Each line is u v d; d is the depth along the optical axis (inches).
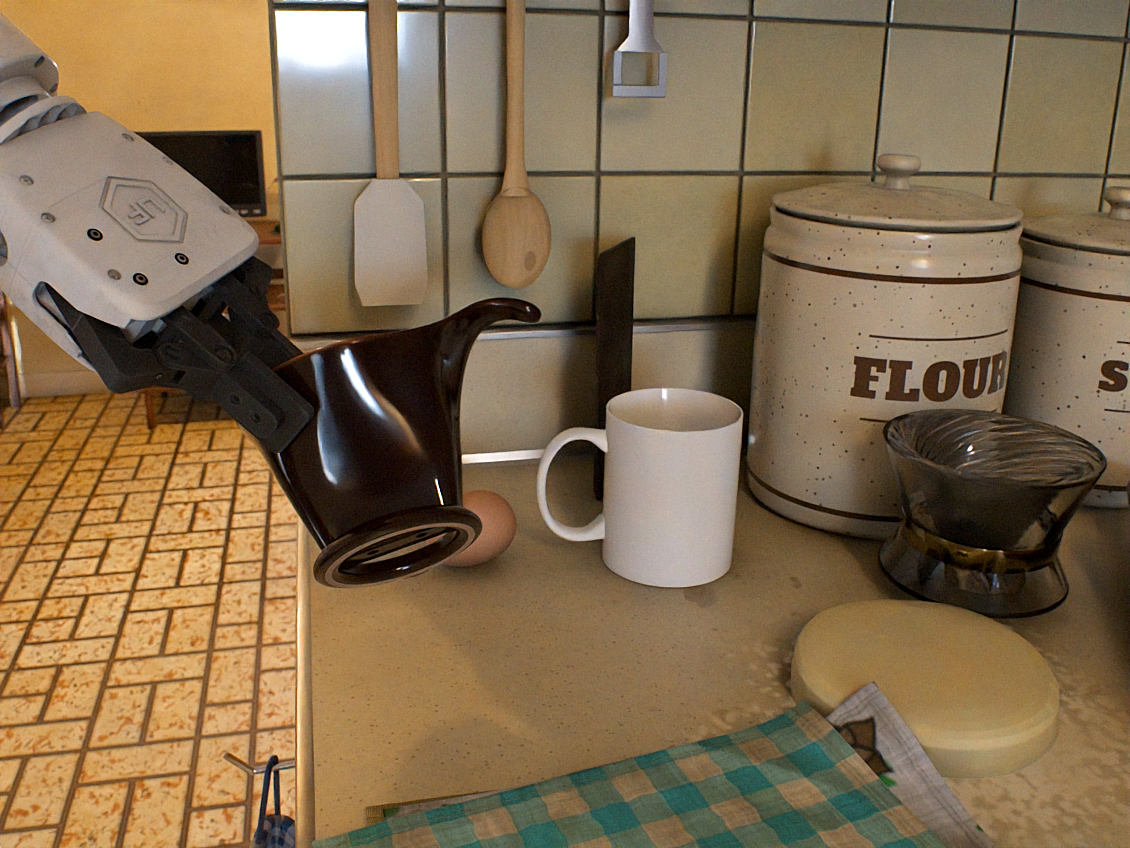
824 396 25.02
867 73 29.73
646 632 21.50
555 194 28.64
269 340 18.23
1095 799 16.59
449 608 22.28
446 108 27.20
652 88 27.11
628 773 16.96
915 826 15.78
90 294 15.84
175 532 105.89
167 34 136.30
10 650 83.88
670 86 28.45
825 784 16.72
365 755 17.48
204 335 17.25
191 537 104.88
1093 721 18.65
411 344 18.79
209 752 72.37
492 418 29.89
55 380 146.63
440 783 16.85
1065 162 32.33
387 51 25.17
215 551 102.06
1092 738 18.16
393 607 22.26
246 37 138.92
